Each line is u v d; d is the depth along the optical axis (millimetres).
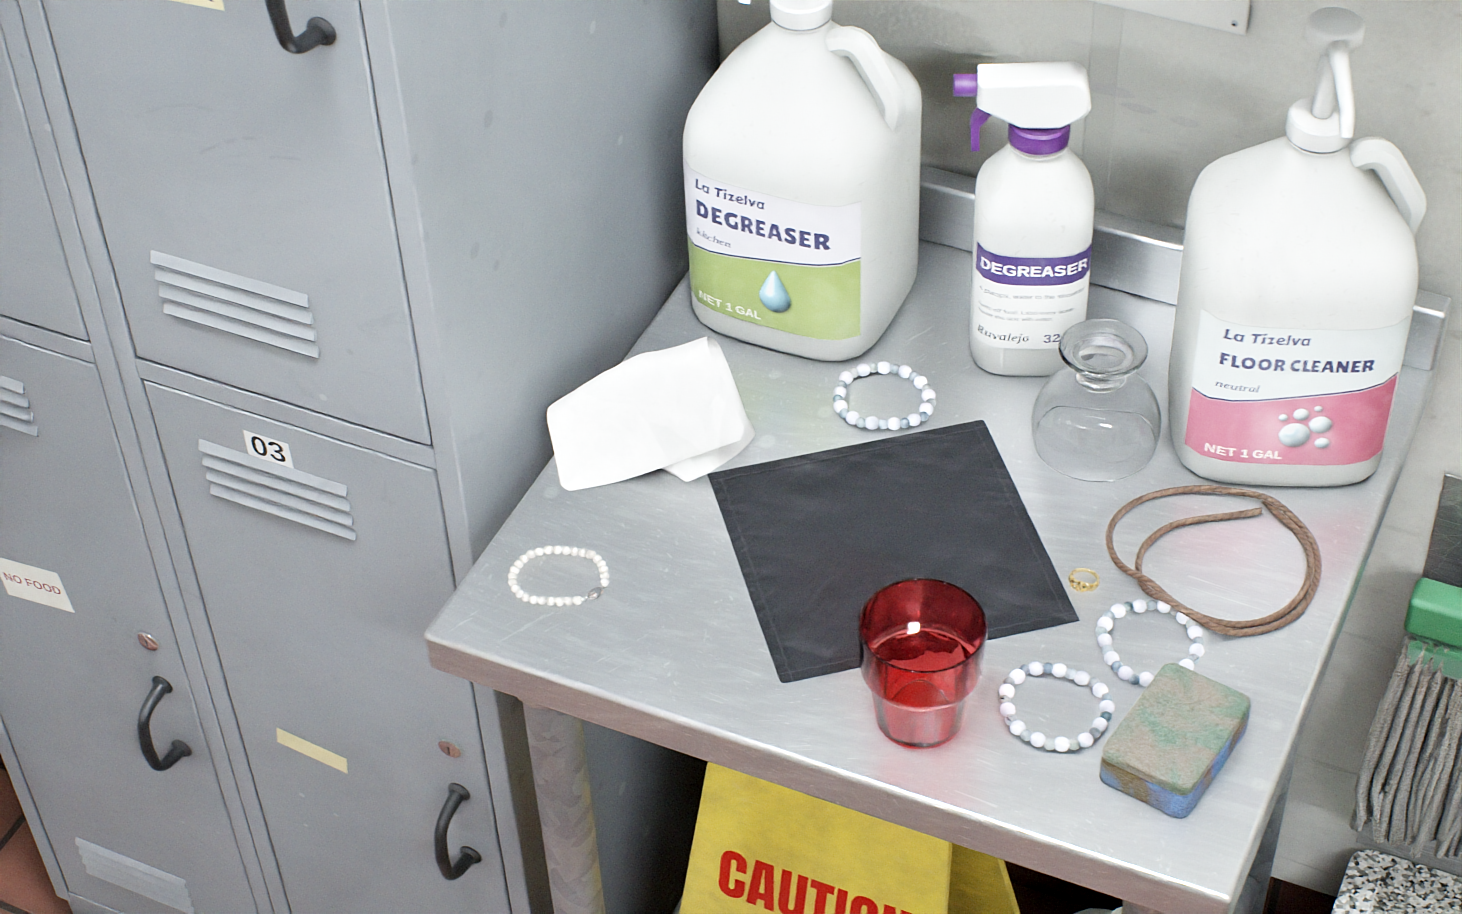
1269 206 1660
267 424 1836
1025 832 1577
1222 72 1816
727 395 1800
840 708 1656
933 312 1944
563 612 1727
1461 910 2276
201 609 2055
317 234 1664
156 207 1720
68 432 1961
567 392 1916
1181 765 1571
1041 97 1733
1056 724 1640
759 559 1756
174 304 1786
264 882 2344
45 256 1815
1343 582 1722
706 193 1831
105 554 2062
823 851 2068
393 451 1792
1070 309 1836
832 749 1631
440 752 2044
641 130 1906
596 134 1830
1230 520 1770
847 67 1784
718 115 1797
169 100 1637
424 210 1613
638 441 1814
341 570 1925
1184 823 1577
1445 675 2006
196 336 1801
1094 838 1571
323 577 1942
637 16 1839
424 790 2097
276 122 1606
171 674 2150
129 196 1724
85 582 2108
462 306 1704
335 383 1767
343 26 1520
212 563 1999
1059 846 1570
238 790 2244
